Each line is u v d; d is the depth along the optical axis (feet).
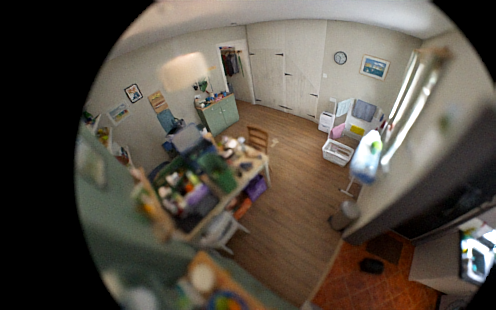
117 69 3.436
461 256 2.696
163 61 5.358
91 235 0.858
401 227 5.756
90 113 2.940
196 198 3.782
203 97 9.151
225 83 10.098
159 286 1.691
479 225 2.630
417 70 4.197
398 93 5.402
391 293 4.410
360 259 5.563
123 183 2.547
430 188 2.084
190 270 2.913
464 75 1.183
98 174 1.576
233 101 10.556
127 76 4.073
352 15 3.806
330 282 5.014
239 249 5.837
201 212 4.025
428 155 1.961
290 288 4.882
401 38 4.553
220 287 2.761
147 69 4.831
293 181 8.258
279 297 4.349
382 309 4.028
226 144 6.579
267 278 5.117
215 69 8.678
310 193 7.783
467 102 1.117
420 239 5.225
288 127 11.552
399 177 3.057
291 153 9.658
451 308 2.677
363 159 5.567
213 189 4.998
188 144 5.052
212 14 3.129
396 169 3.557
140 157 6.703
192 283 2.705
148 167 7.470
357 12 3.185
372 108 7.961
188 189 4.198
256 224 6.644
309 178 8.404
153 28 2.265
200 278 2.651
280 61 9.494
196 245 4.246
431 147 1.928
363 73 7.137
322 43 7.048
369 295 4.504
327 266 5.447
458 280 2.481
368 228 4.299
